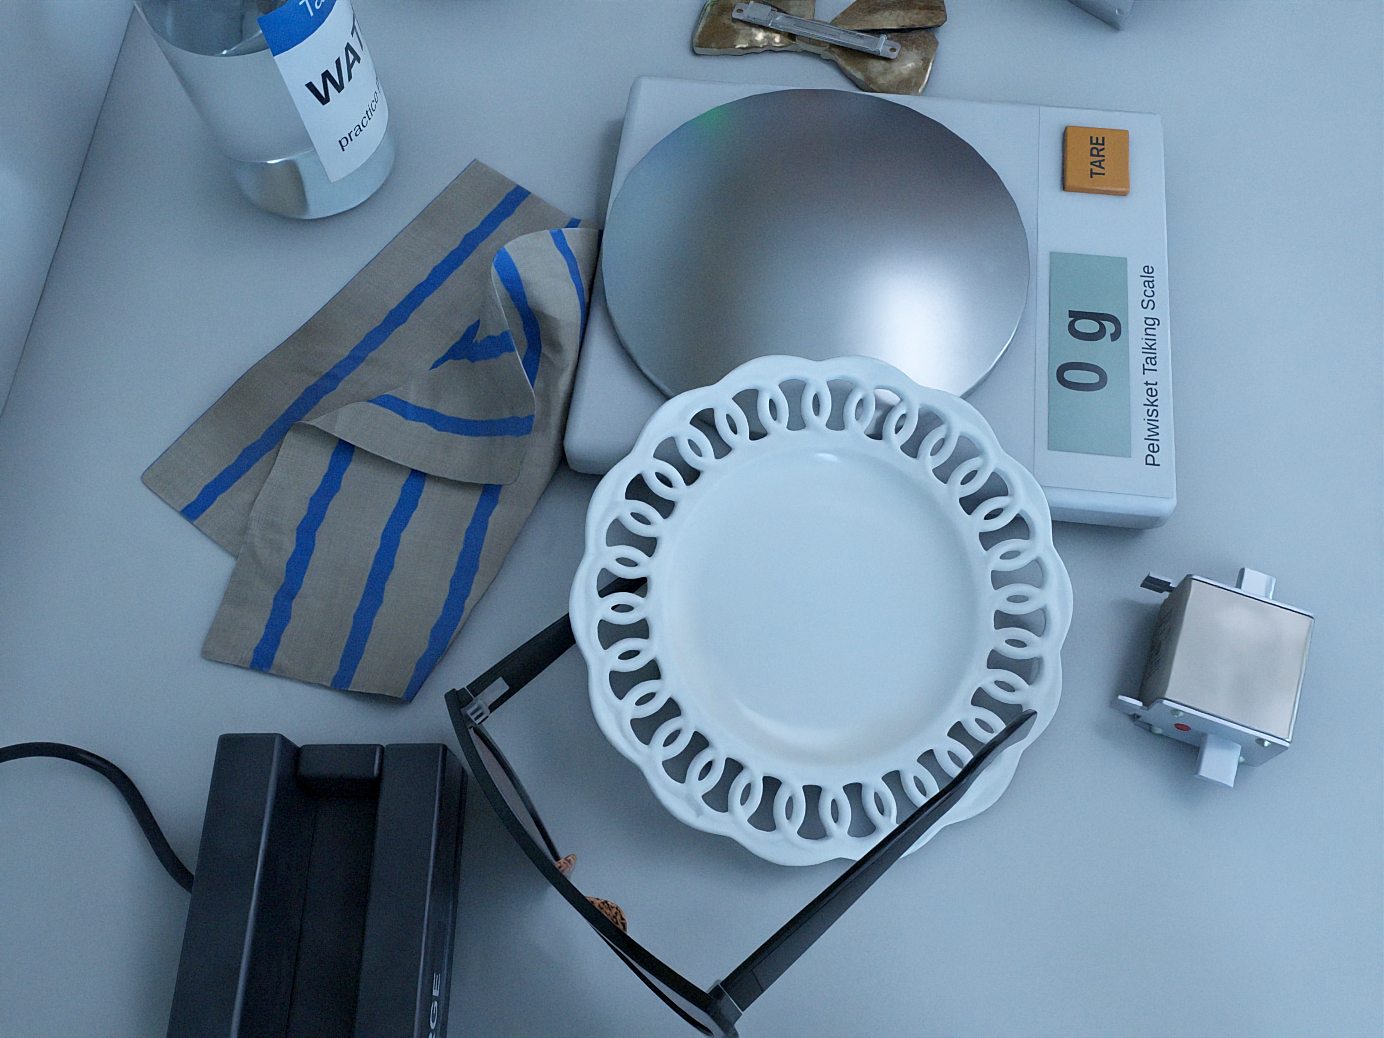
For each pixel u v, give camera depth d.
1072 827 0.424
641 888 0.419
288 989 0.393
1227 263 0.519
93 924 0.419
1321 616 0.454
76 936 0.417
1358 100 0.553
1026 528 0.471
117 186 0.550
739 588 0.433
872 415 0.438
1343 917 0.410
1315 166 0.539
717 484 0.430
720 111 0.514
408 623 0.452
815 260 0.482
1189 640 0.420
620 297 0.477
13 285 0.506
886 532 0.444
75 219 0.543
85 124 0.555
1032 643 0.435
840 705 0.433
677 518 0.424
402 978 0.371
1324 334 0.504
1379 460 0.479
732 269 0.481
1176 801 0.427
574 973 0.408
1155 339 0.472
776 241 0.486
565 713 0.445
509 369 0.465
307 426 0.487
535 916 0.416
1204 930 0.409
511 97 0.567
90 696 0.452
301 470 0.485
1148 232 0.492
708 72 0.570
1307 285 0.514
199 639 0.460
